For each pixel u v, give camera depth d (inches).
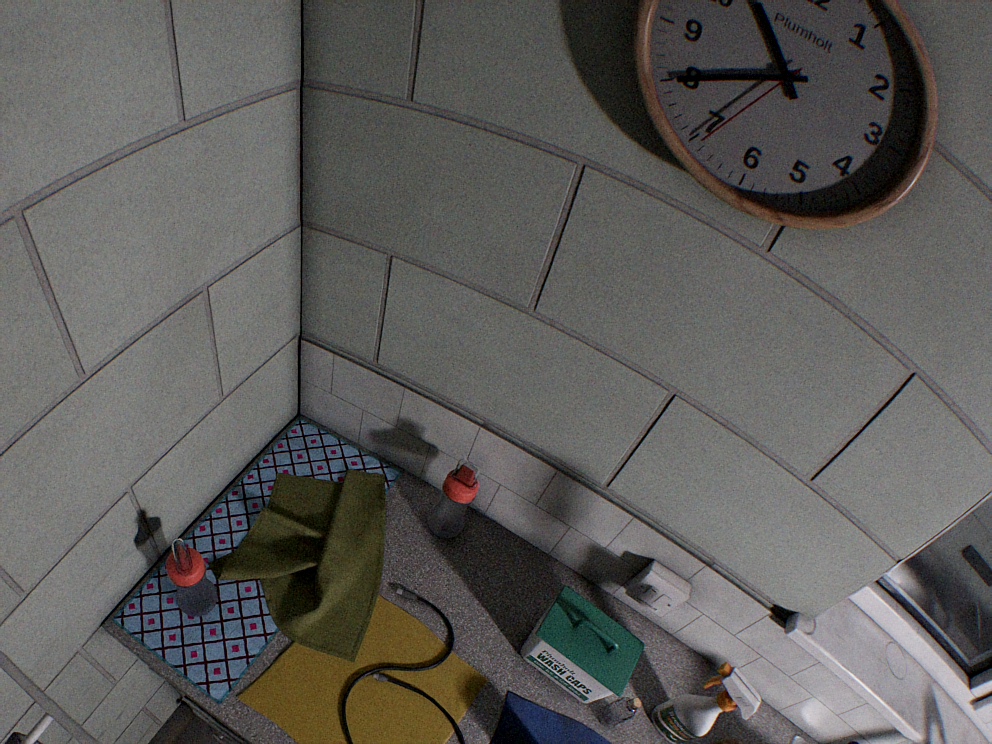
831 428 18.05
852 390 16.07
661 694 33.82
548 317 25.17
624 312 22.11
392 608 37.23
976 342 9.61
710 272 17.69
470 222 23.62
